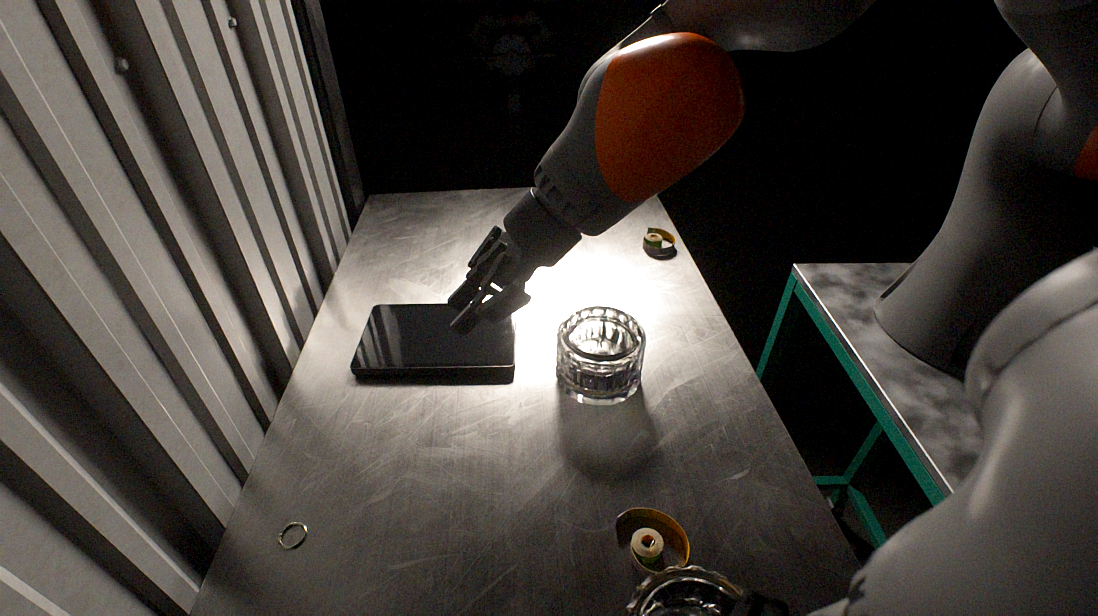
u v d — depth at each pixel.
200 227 0.612
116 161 0.483
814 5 0.402
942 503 0.181
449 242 1.068
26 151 0.391
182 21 0.583
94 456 0.440
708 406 0.709
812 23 0.417
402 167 3.650
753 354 2.080
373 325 0.832
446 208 1.189
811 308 0.907
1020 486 0.140
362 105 4.008
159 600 0.504
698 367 0.769
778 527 0.567
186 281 0.579
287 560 0.548
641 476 0.624
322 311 0.892
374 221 1.146
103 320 0.458
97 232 0.449
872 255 2.648
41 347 0.395
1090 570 0.118
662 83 0.422
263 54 0.757
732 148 3.840
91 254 0.449
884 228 2.867
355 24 4.366
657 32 0.511
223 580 0.531
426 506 0.597
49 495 0.391
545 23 2.726
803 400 1.881
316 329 0.854
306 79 0.948
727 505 0.590
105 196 0.467
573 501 0.599
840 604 0.216
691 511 0.585
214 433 0.615
